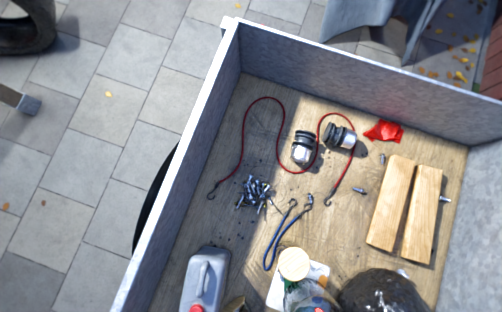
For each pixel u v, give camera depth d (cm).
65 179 156.6
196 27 174.7
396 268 100.4
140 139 160.9
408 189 105.8
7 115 163.9
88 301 144.6
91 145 160.3
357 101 105.7
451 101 85.1
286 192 105.5
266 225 103.2
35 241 150.2
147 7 177.4
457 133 102.7
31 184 156.0
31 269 147.5
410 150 108.6
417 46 172.2
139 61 170.3
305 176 106.7
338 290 99.0
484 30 174.6
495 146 96.7
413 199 102.8
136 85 167.3
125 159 158.7
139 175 157.0
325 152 108.5
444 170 107.2
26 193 155.0
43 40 159.5
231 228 103.0
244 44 94.8
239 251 101.5
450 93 81.5
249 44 93.7
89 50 171.6
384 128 109.1
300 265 83.5
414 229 99.3
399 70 80.4
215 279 79.5
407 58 164.1
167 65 169.7
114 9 177.1
